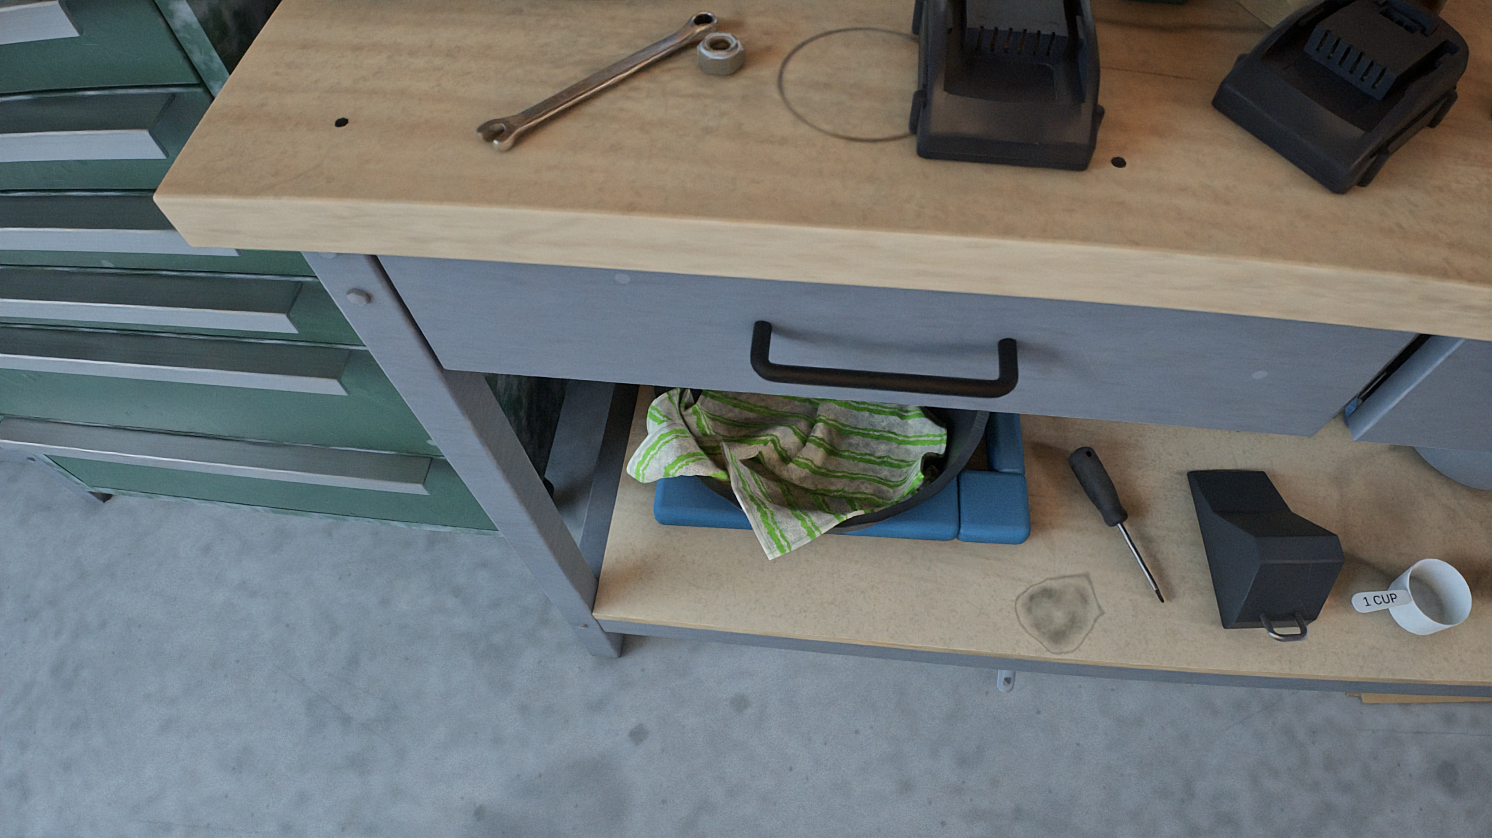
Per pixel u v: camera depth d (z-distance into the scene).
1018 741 1.070
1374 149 0.331
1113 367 0.453
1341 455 1.040
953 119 0.342
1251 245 0.332
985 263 0.347
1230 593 0.919
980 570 0.977
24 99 0.492
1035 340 0.440
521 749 1.078
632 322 0.464
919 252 0.346
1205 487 1.000
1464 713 1.059
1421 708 1.067
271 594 1.187
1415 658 0.907
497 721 1.096
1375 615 0.935
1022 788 1.042
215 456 0.906
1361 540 0.982
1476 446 0.478
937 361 0.466
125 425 0.918
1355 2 0.354
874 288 0.418
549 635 1.152
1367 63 0.335
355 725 1.094
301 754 1.075
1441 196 0.346
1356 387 0.443
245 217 0.367
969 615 0.951
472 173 0.359
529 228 0.358
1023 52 0.347
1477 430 0.463
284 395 0.812
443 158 0.365
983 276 0.354
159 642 1.151
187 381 0.736
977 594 0.963
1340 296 0.338
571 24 0.410
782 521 0.855
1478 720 1.053
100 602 1.181
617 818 1.035
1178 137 0.363
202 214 0.368
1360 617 0.934
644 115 0.375
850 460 0.997
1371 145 0.328
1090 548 0.988
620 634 1.126
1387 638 0.921
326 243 0.379
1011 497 0.979
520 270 0.434
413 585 1.191
